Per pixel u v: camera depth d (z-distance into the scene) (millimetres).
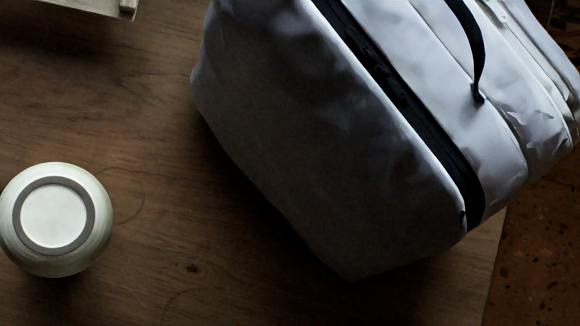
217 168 974
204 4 1000
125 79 977
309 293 965
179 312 947
